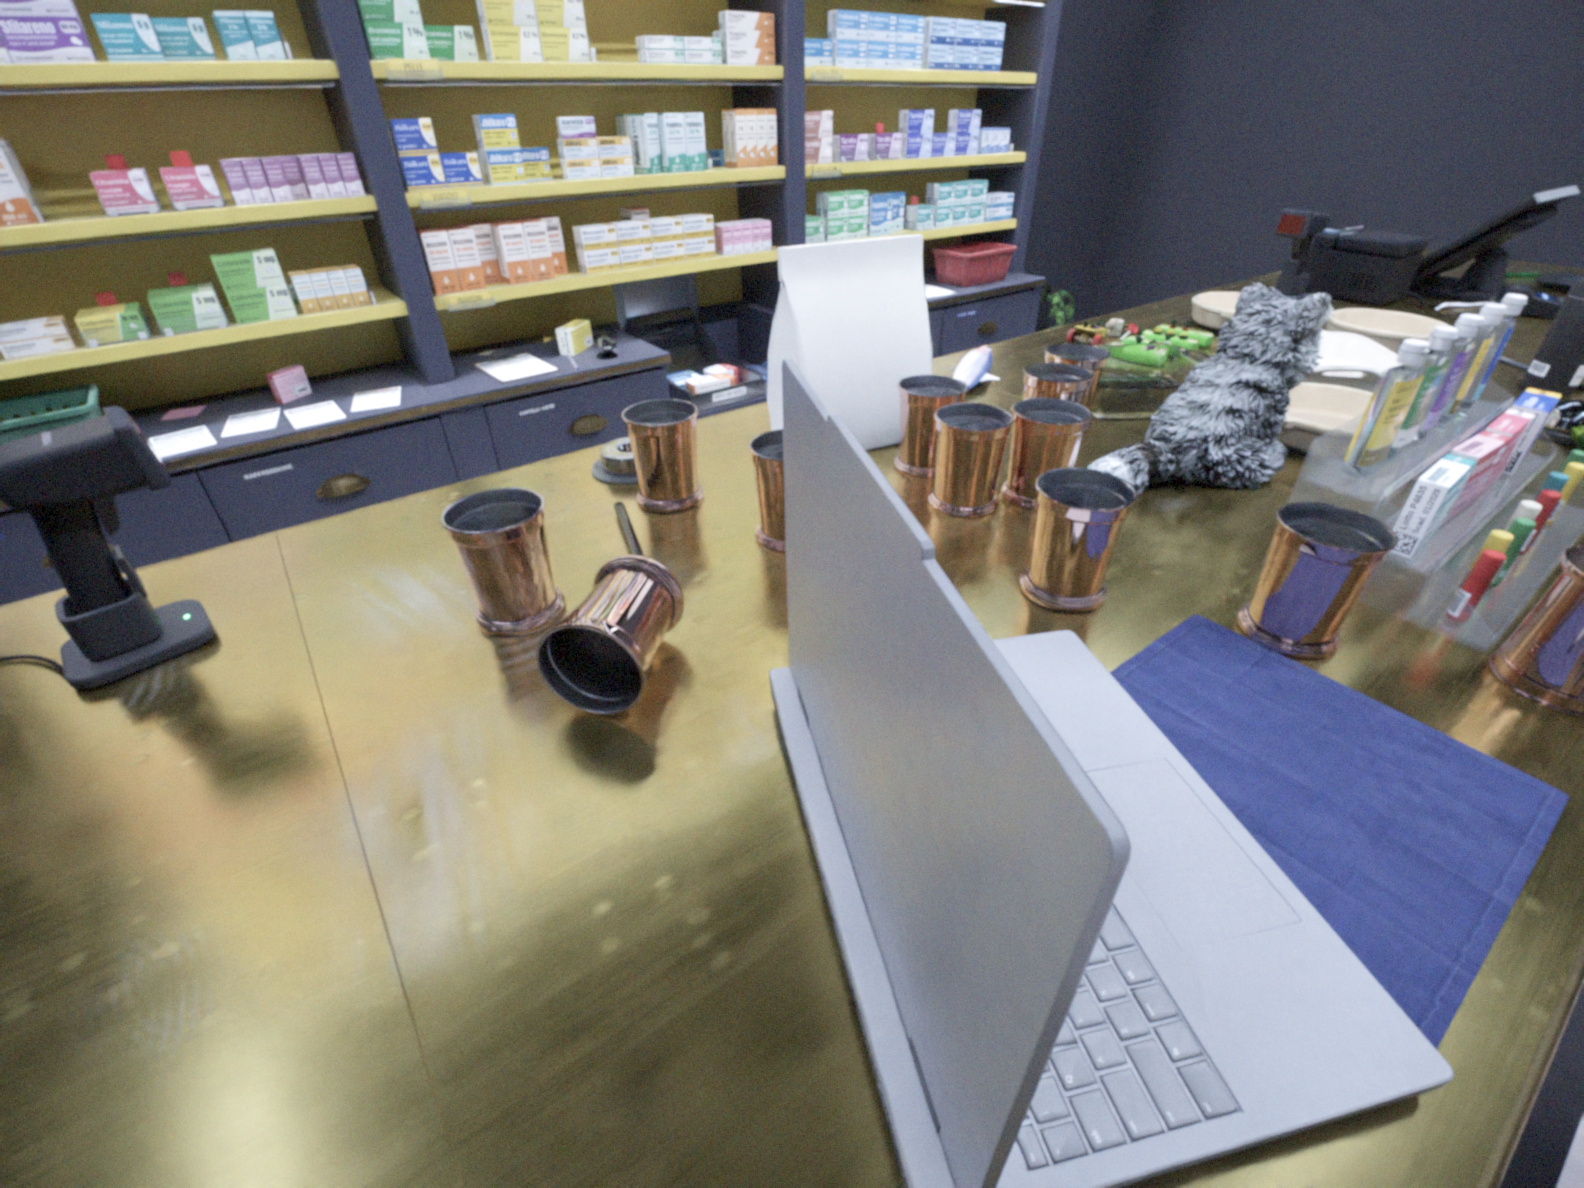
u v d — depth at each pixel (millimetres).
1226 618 635
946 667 217
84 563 557
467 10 1756
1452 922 394
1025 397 904
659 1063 344
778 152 2157
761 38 1963
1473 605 606
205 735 530
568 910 411
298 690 571
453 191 1668
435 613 658
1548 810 455
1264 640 597
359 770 501
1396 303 1646
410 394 1766
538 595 623
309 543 769
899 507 247
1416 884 414
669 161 1966
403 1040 353
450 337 2068
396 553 749
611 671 576
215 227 1658
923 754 250
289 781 493
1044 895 172
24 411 1450
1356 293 1637
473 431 1817
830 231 2375
